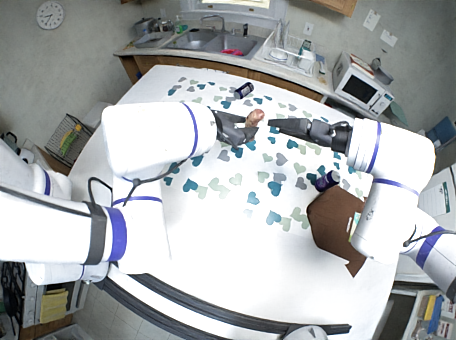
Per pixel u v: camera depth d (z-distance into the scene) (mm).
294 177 609
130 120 158
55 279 196
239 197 579
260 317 401
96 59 1009
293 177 609
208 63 1050
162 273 466
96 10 635
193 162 637
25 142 602
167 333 928
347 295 399
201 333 363
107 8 718
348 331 291
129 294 411
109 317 917
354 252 471
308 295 424
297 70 859
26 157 551
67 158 1146
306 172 618
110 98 1429
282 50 793
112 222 171
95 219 144
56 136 944
